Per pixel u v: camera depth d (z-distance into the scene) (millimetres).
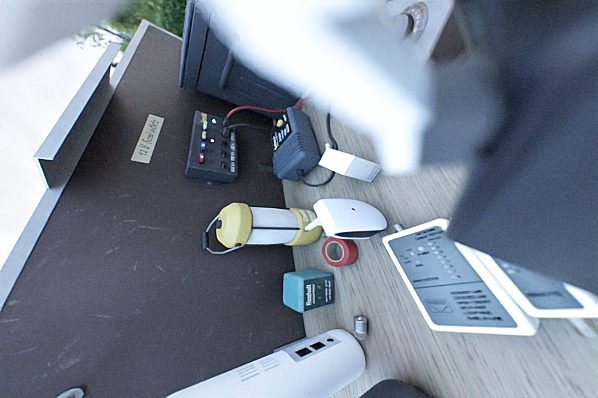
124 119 331
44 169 205
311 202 362
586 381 114
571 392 117
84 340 194
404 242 183
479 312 134
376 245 239
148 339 219
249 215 251
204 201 337
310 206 363
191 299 259
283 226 281
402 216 218
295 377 177
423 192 204
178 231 291
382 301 222
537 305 115
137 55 417
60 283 204
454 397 160
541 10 57
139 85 382
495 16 61
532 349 131
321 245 321
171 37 512
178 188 323
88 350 193
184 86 393
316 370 189
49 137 193
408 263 178
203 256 293
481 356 151
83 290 210
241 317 280
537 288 116
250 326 281
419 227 174
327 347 215
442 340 172
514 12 58
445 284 153
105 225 248
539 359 128
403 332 199
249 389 159
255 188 414
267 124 556
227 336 260
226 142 385
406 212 215
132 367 203
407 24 179
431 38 174
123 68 380
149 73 411
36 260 203
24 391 164
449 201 183
